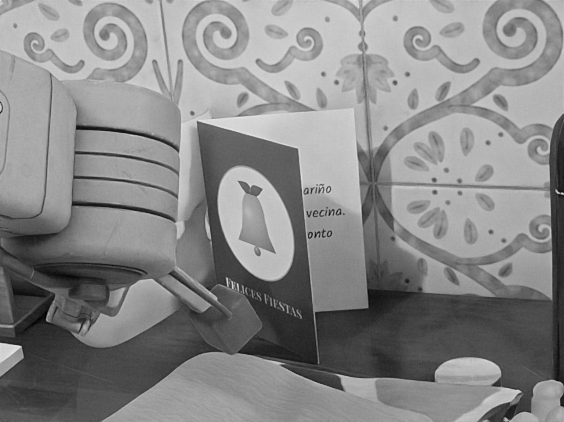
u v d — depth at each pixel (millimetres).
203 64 848
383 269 860
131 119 461
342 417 627
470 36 774
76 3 865
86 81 460
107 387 756
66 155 433
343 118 782
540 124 779
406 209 836
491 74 778
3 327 836
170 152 476
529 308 807
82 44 876
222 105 855
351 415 627
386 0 784
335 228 811
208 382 680
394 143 820
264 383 669
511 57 769
